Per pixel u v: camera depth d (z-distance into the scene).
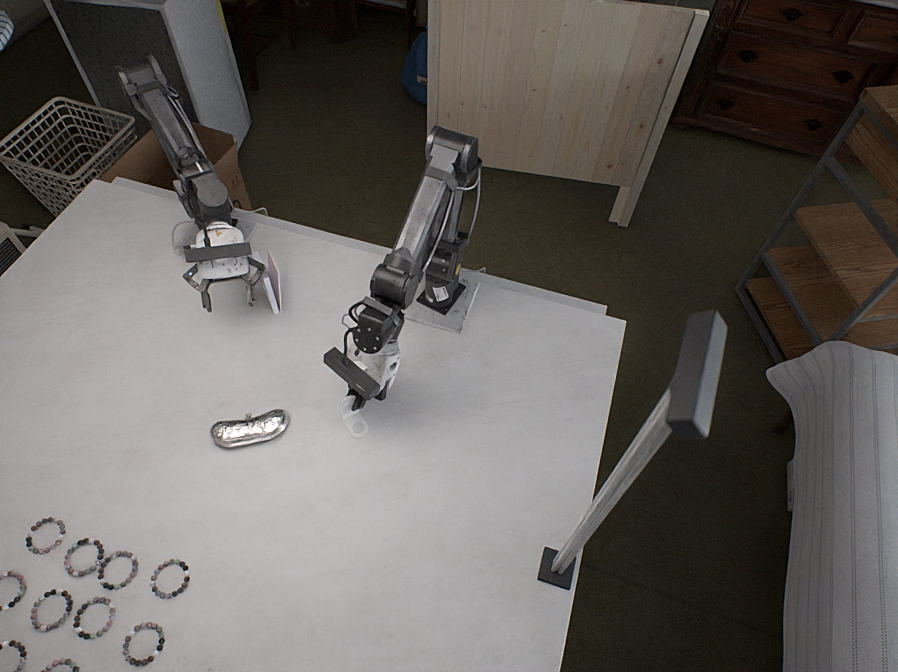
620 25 2.153
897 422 1.707
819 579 1.591
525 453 1.252
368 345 1.079
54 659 1.024
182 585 1.085
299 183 3.004
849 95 2.889
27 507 1.165
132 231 1.566
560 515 1.182
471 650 1.047
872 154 1.930
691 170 3.130
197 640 1.045
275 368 1.350
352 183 3.014
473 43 2.305
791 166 3.167
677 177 3.098
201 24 2.583
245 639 1.048
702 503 2.150
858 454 1.675
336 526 1.159
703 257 2.799
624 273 2.733
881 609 1.437
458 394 1.325
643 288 2.687
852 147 2.004
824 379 1.932
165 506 1.172
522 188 3.024
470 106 2.527
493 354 1.385
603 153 2.593
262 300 1.453
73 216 1.590
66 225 1.572
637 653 1.879
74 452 1.229
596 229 2.880
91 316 1.415
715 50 2.937
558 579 1.104
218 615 1.068
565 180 3.065
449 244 1.285
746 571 2.024
